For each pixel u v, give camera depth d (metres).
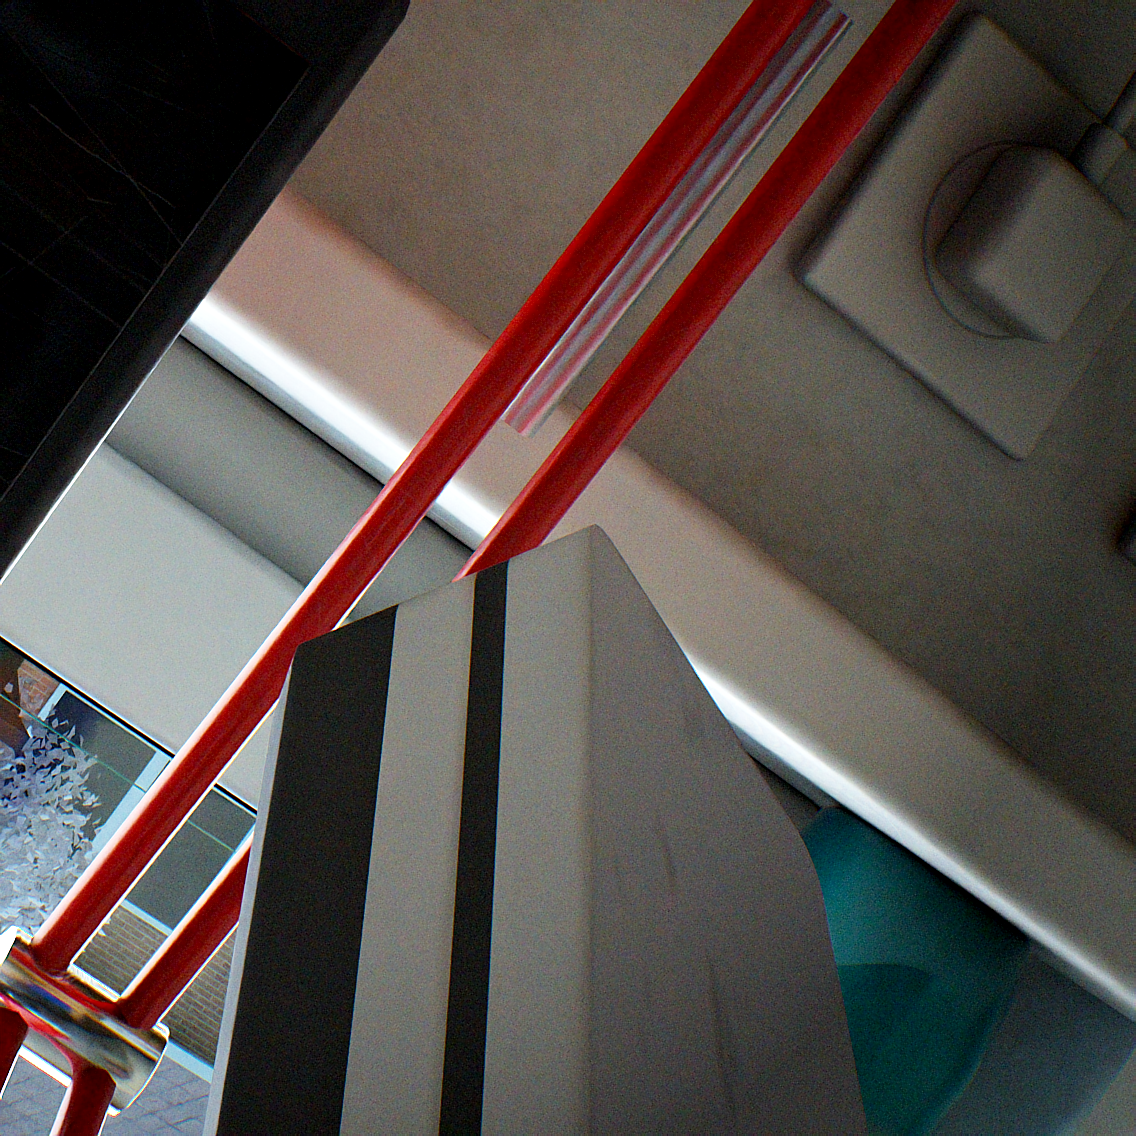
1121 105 0.585
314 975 0.068
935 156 0.594
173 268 0.368
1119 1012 0.663
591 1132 0.057
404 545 0.728
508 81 0.582
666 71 0.589
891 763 0.518
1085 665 0.632
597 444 0.375
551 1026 0.061
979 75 0.594
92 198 0.365
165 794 0.390
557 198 0.587
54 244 0.365
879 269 0.594
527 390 0.387
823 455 0.609
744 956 0.076
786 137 0.597
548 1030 0.061
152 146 0.366
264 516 0.719
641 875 0.069
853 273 0.593
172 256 0.368
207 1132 0.067
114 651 0.692
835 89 0.366
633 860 0.069
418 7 0.575
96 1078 0.392
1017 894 0.529
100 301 0.367
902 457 0.614
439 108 0.579
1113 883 0.533
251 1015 0.068
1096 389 0.623
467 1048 0.062
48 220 0.365
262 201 0.370
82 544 0.686
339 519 0.723
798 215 0.600
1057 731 0.633
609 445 0.376
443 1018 0.064
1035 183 0.574
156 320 0.369
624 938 0.066
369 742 0.076
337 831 0.073
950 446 0.616
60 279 0.366
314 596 0.383
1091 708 0.634
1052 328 0.580
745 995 0.074
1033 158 0.577
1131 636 0.634
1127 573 0.632
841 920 0.606
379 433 0.489
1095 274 0.580
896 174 0.592
